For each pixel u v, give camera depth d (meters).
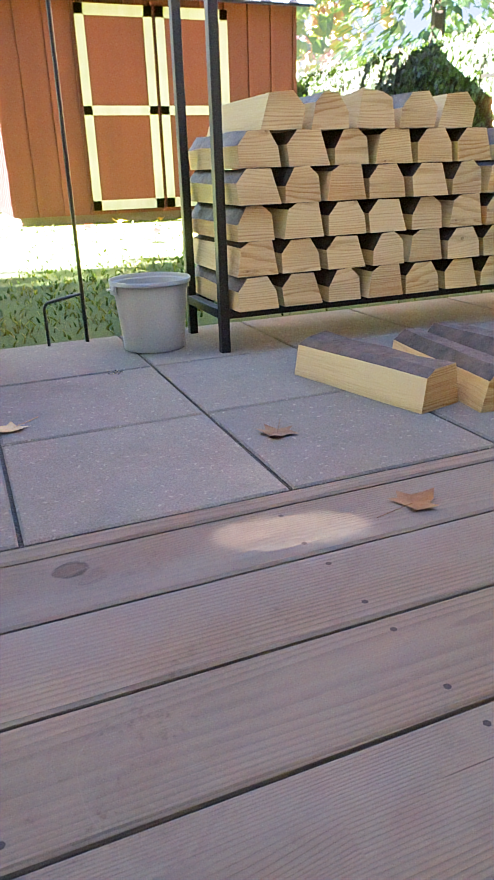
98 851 0.497
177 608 0.769
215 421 1.356
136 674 0.671
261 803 0.530
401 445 1.196
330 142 1.753
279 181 1.732
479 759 0.562
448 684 0.643
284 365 1.703
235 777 0.553
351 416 1.343
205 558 0.867
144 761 0.571
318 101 1.664
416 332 1.618
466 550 0.865
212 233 1.856
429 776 0.548
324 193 1.767
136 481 1.091
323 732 0.594
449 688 0.639
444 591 0.784
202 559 0.865
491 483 1.043
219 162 1.660
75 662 0.690
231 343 1.939
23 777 0.560
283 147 1.689
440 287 2.005
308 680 0.655
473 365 1.382
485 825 0.506
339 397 1.456
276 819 0.516
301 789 0.541
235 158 1.656
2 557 0.884
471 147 1.865
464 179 1.886
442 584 0.798
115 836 0.513
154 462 1.161
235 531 0.929
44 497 1.046
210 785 0.547
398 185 1.818
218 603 0.776
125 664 0.685
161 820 0.525
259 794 0.538
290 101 1.644
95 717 0.619
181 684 0.655
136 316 1.811
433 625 0.727
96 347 1.944
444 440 1.212
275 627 0.733
